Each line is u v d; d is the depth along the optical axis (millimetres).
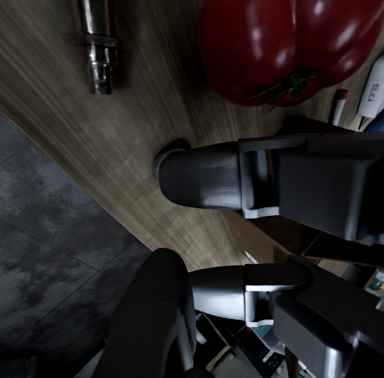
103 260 1337
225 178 63
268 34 73
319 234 145
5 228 857
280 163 55
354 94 332
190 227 211
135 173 139
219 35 80
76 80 91
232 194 64
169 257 61
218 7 77
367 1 65
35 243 978
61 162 105
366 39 79
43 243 1007
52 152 100
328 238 127
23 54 76
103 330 1744
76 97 95
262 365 1363
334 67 85
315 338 57
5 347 1173
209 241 251
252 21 71
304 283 73
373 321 55
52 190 916
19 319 1135
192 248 234
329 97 273
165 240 196
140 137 129
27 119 86
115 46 75
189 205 73
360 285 1715
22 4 71
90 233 1171
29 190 849
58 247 1075
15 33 73
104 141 115
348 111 353
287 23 71
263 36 73
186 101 136
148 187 152
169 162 71
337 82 94
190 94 135
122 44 77
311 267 80
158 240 189
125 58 100
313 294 67
